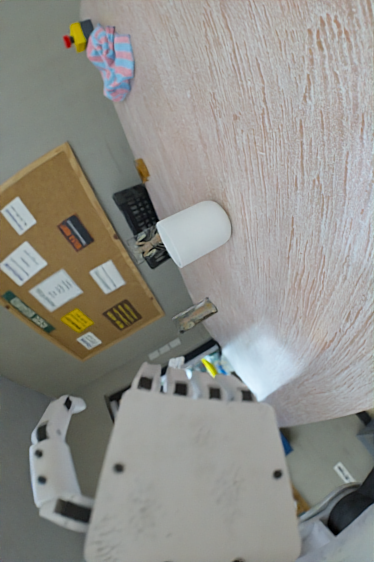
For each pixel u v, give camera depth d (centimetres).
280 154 14.9
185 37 12.1
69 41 23.0
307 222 16.9
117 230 120.7
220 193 28.5
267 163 17.0
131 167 100.7
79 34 22.0
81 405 13.6
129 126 47.2
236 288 44.3
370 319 14.5
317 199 14.3
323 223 15.2
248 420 8.5
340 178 11.3
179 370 14.3
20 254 95.0
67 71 52.5
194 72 15.6
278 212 19.9
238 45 9.5
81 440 159.5
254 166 18.9
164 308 186.1
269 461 6.7
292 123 11.8
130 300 159.3
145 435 7.1
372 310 13.9
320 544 13.2
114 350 189.5
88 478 131.3
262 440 7.6
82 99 65.5
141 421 7.6
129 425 7.3
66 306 132.7
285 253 22.6
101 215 107.8
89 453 149.4
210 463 6.4
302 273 21.5
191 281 92.0
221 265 45.4
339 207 12.8
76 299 133.7
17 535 40.1
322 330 22.5
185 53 14.1
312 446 117.7
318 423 128.3
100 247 120.6
